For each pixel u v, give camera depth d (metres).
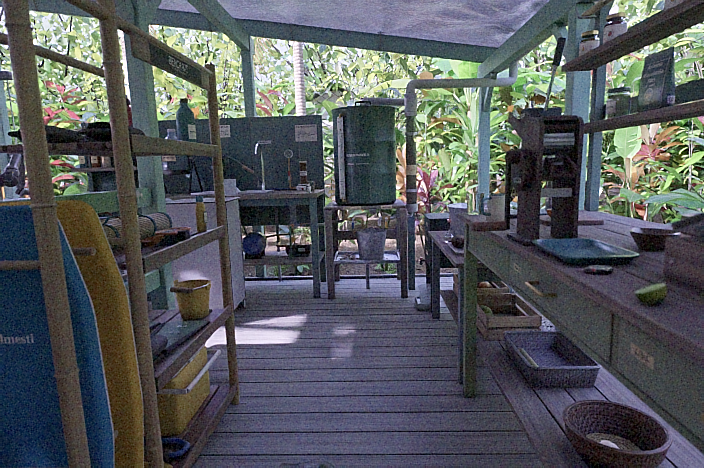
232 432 1.866
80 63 1.612
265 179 4.187
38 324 1.005
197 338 1.614
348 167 3.621
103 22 1.118
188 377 1.766
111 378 1.172
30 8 4.104
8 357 1.020
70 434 0.958
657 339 0.611
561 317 0.989
